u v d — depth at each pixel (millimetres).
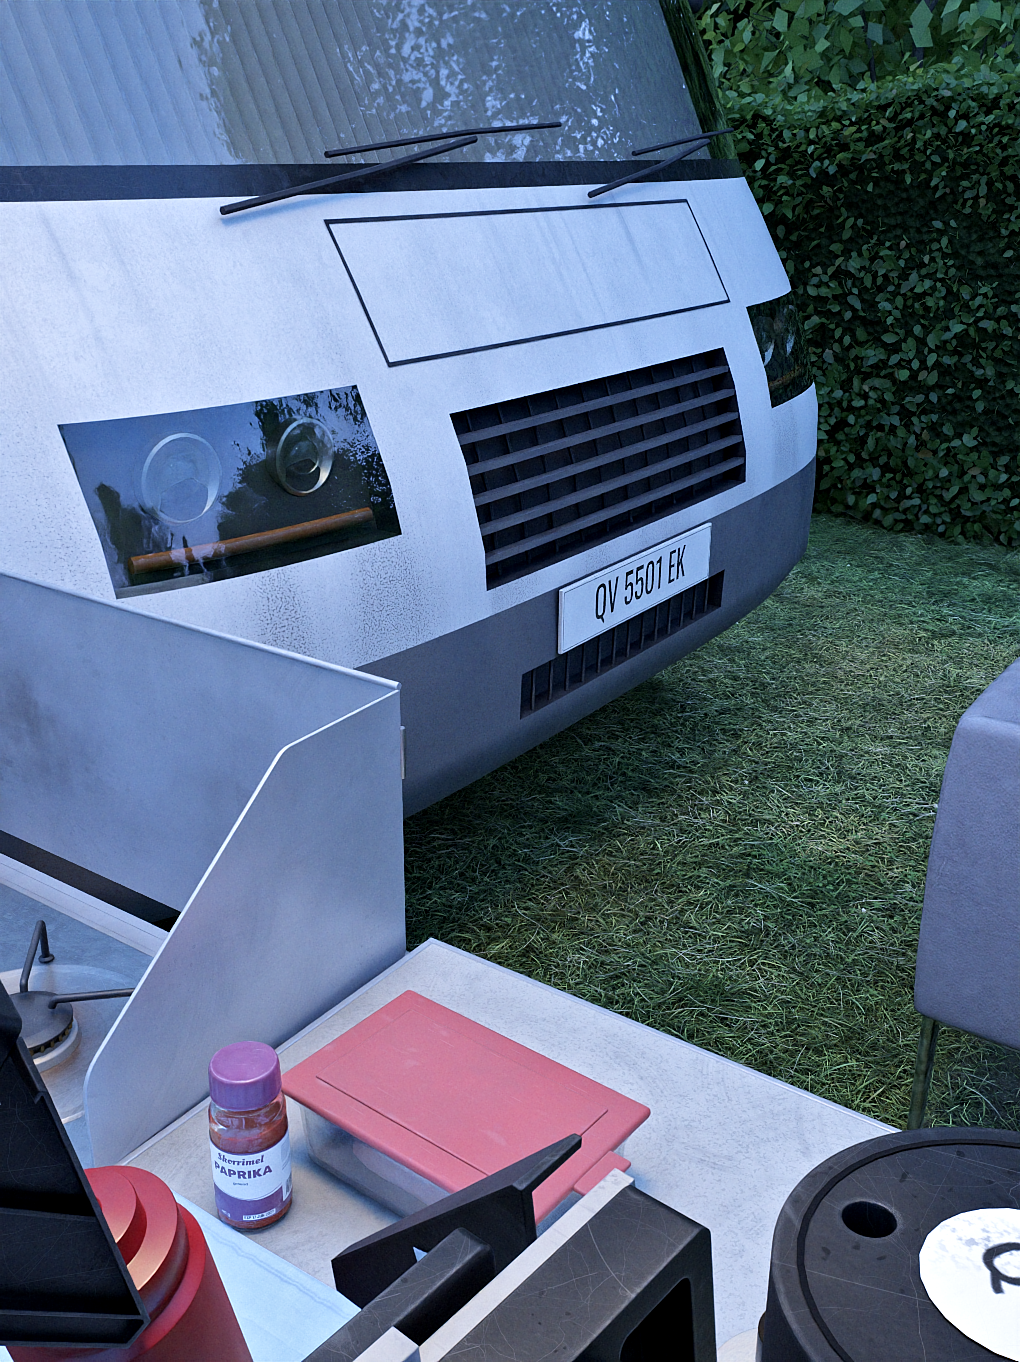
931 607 4199
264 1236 756
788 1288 155
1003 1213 167
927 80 4459
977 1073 2144
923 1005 1783
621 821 2928
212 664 1072
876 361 4792
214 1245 749
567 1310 237
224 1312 370
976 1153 178
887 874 2726
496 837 2826
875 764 3187
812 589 4436
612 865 2737
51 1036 924
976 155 4443
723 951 2461
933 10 8139
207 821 1137
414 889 2653
